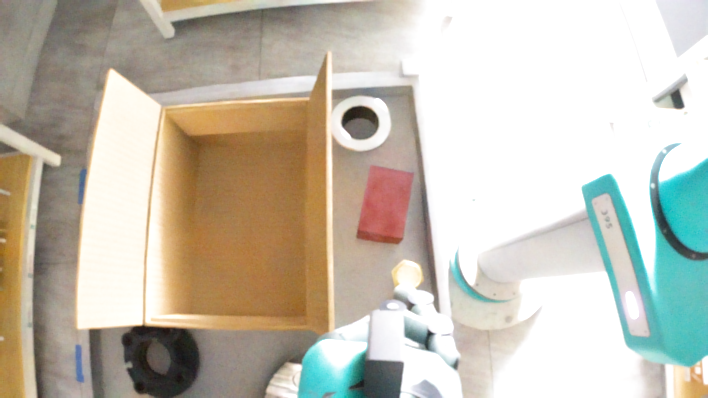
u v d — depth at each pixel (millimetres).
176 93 480
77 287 240
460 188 1349
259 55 1448
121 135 299
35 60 1400
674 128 432
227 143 463
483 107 1430
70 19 1484
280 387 378
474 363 1207
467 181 1356
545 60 1502
